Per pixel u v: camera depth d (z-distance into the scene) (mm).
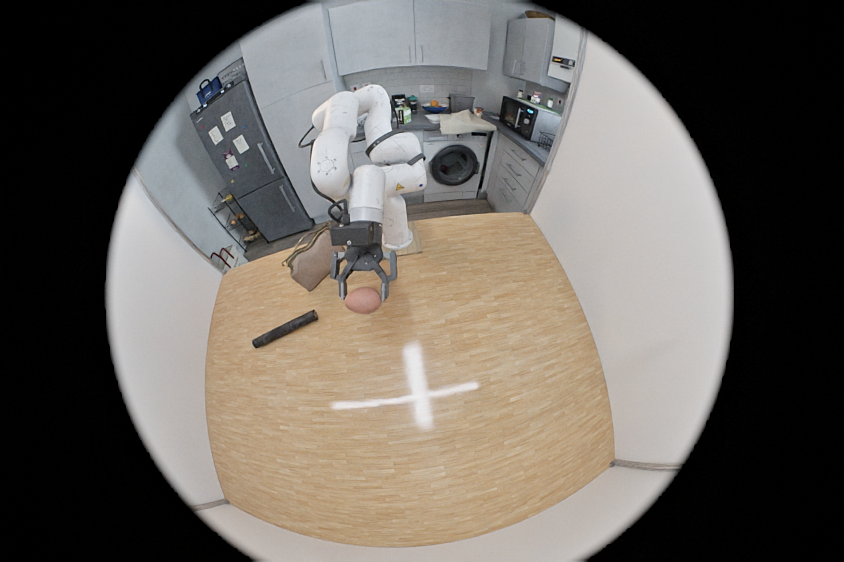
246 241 1900
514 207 1463
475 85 1190
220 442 386
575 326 602
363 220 363
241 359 570
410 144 475
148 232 228
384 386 548
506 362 566
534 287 681
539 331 605
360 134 1148
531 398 507
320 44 414
